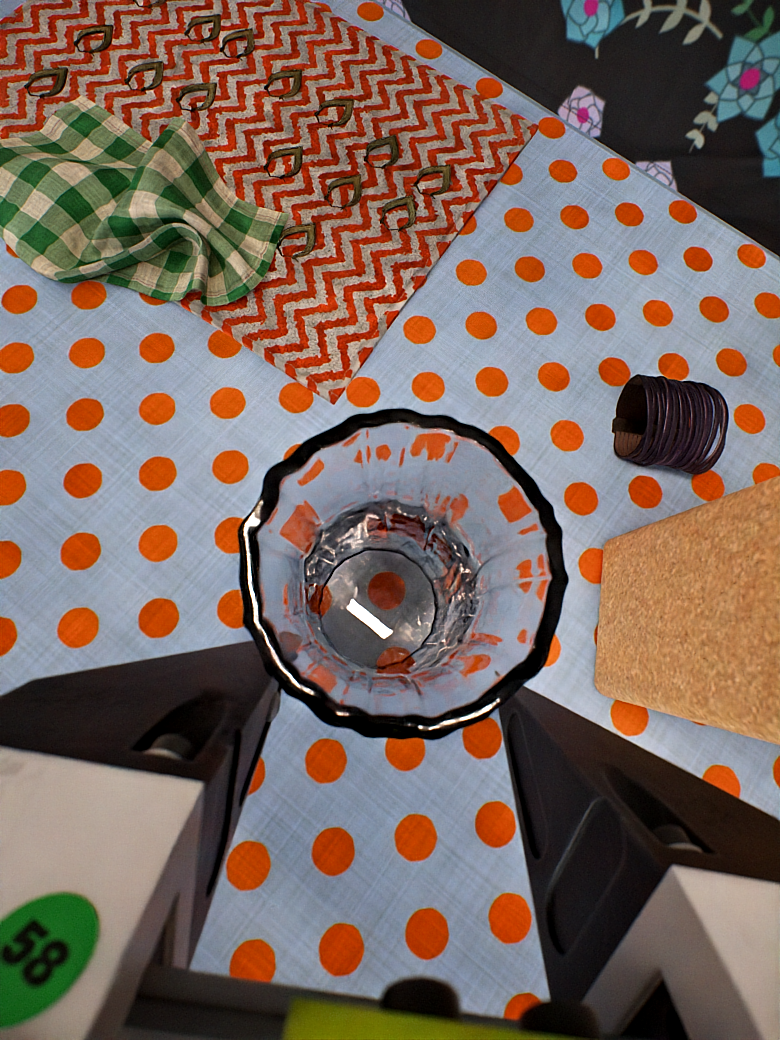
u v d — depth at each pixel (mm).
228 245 309
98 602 280
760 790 278
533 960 250
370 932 249
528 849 85
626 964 55
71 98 363
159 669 78
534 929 254
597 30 337
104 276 328
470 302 346
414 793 266
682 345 349
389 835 260
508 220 366
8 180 320
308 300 333
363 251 346
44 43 374
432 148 373
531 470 317
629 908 57
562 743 83
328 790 263
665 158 371
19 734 52
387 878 255
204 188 324
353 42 395
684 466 304
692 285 362
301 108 375
